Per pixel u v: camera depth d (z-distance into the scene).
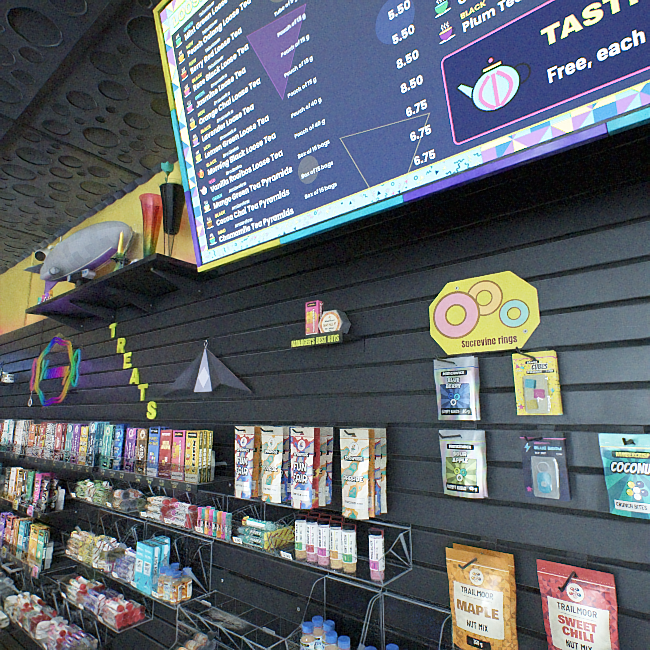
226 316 1.554
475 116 0.697
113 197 2.336
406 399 1.055
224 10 1.009
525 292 0.912
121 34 1.340
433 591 0.945
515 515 0.865
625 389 0.783
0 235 2.849
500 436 0.905
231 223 1.076
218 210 1.100
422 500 0.991
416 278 1.086
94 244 1.971
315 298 1.293
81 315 2.264
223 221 1.093
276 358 1.361
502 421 0.907
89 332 2.273
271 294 1.419
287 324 1.374
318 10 0.854
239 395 1.446
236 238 1.071
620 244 0.820
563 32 0.612
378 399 1.104
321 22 0.853
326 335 1.110
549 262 0.895
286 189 0.955
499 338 0.932
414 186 0.773
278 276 1.411
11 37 1.351
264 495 1.145
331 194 0.884
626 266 0.808
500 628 0.781
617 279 0.814
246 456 1.208
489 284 0.963
